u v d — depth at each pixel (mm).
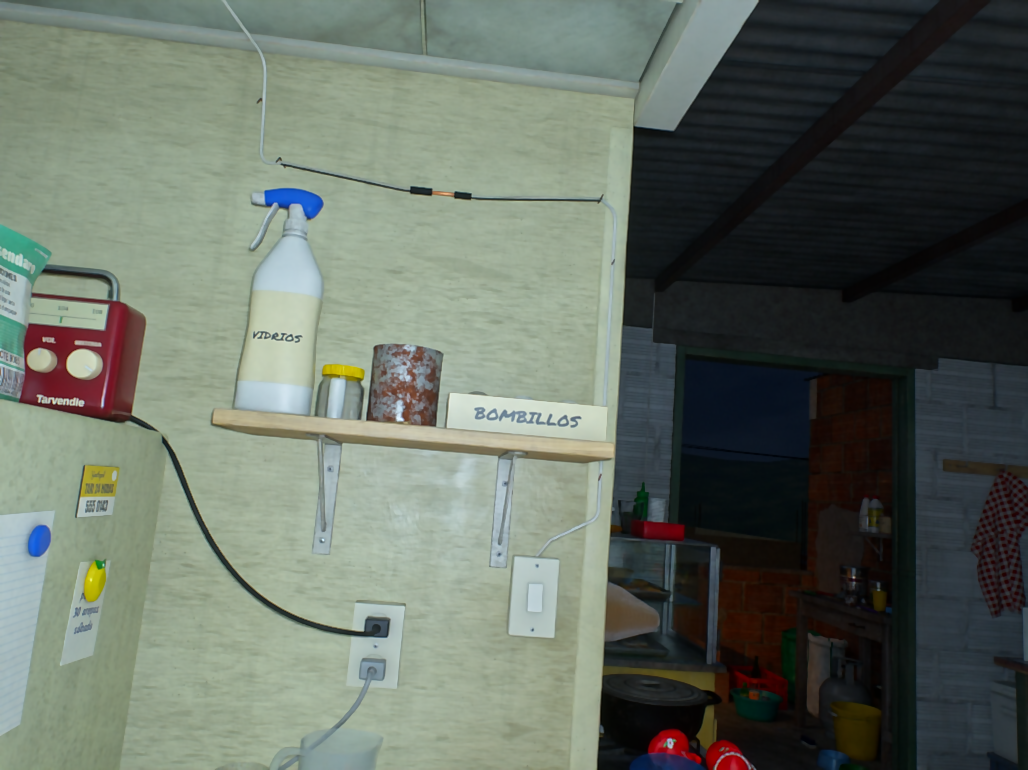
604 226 1198
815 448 5926
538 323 1168
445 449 1056
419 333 1146
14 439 650
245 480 1090
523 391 1148
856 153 2171
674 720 1492
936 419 3442
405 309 1150
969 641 3304
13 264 798
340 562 1086
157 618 1054
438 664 1077
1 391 769
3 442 634
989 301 3552
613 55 1136
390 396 1022
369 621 1020
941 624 3302
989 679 3284
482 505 1115
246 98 1177
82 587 802
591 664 1093
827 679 4710
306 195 1004
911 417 3429
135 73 1164
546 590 1081
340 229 1160
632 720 1501
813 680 5051
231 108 1172
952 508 3385
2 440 632
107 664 884
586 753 1073
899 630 3340
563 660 1094
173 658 1048
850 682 4593
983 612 3325
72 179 1132
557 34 1094
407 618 1083
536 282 1177
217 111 1169
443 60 1177
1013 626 3329
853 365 3441
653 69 1122
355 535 1093
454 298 1159
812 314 3459
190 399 1099
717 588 2230
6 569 655
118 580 893
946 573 3339
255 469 1094
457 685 1075
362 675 1009
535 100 1220
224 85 1177
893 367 3457
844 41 1642
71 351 885
